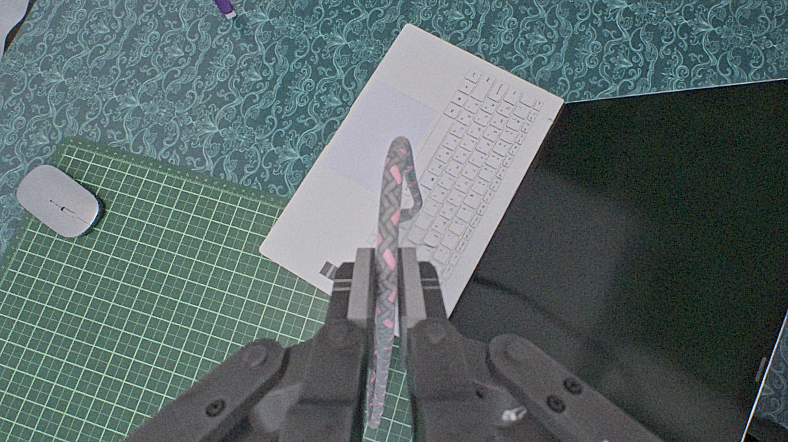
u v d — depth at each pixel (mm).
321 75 420
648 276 254
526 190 374
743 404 191
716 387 202
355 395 65
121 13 442
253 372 69
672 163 284
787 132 241
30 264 383
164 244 384
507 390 70
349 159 388
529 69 416
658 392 218
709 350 212
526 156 386
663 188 279
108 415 353
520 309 309
